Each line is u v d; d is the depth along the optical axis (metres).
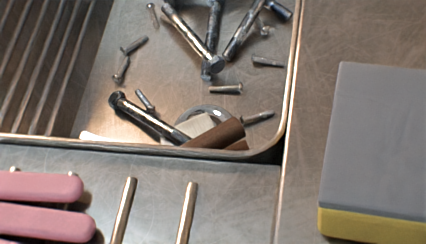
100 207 0.444
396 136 0.395
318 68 0.485
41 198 0.440
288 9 0.930
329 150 0.394
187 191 0.441
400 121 0.401
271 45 0.896
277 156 0.469
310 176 0.435
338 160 0.390
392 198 0.373
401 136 0.395
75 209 0.445
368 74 0.423
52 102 0.834
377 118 0.404
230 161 0.455
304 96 0.472
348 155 0.391
